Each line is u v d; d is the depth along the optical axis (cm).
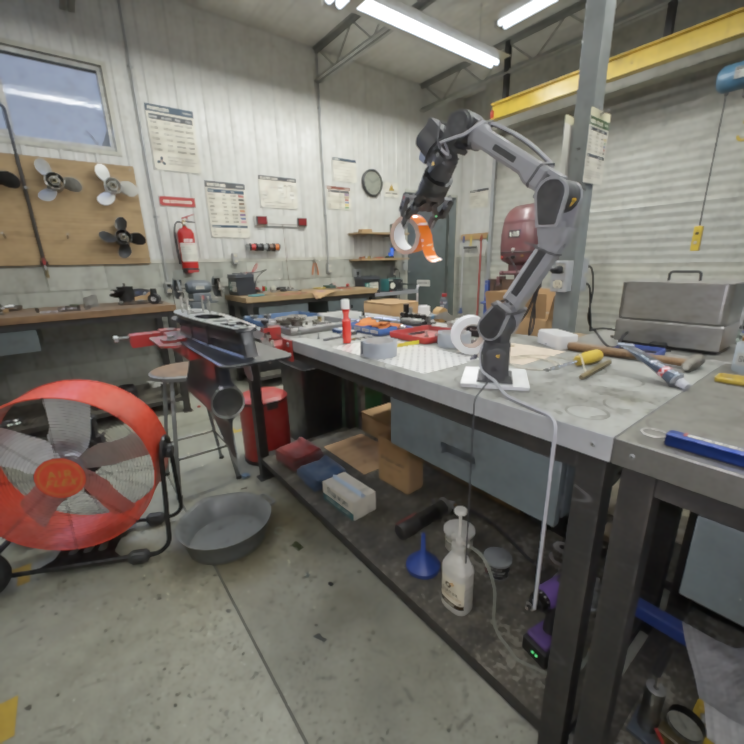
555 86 366.3
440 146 87.5
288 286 406.2
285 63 384.1
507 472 85.1
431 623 118.6
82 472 148.4
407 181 505.9
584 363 103.6
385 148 475.0
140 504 174.1
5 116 273.6
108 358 345.4
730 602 57.4
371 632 129.3
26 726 105.2
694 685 97.8
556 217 72.9
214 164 364.1
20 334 255.0
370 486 188.1
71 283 318.7
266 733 102.2
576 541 74.6
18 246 293.4
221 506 189.0
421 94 490.5
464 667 117.5
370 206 479.4
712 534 57.5
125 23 305.6
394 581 132.0
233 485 217.7
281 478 198.7
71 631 132.4
